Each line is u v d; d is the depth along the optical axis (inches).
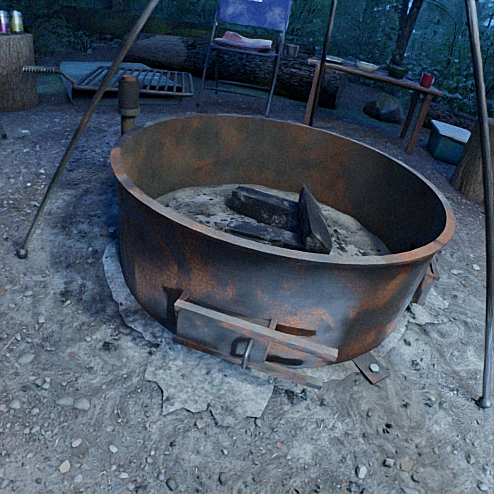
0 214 42.39
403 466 24.29
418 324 37.93
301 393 28.75
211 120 48.66
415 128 90.13
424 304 37.29
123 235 32.91
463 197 74.24
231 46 88.81
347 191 52.24
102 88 28.78
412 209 42.34
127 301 33.75
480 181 71.42
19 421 22.41
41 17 239.86
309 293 25.48
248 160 54.43
